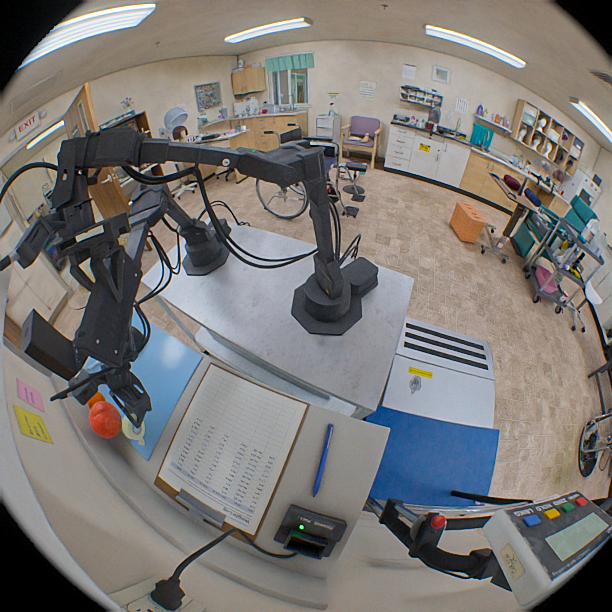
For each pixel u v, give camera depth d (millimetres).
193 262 722
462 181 2731
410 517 280
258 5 644
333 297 550
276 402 369
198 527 195
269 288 683
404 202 2529
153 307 1522
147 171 2224
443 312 1503
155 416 327
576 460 511
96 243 159
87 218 151
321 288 577
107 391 337
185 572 77
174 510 206
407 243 1994
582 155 1222
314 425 348
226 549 167
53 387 226
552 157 1646
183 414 342
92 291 185
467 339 1339
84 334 154
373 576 173
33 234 70
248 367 1041
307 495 267
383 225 2169
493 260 1907
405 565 210
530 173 2204
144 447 280
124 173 1872
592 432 556
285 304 646
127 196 2080
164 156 177
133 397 252
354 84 2524
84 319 164
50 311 1270
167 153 179
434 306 1538
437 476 766
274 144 3494
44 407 145
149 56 941
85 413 270
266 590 96
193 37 967
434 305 1544
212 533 198
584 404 792
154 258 1909
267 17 939
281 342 570
